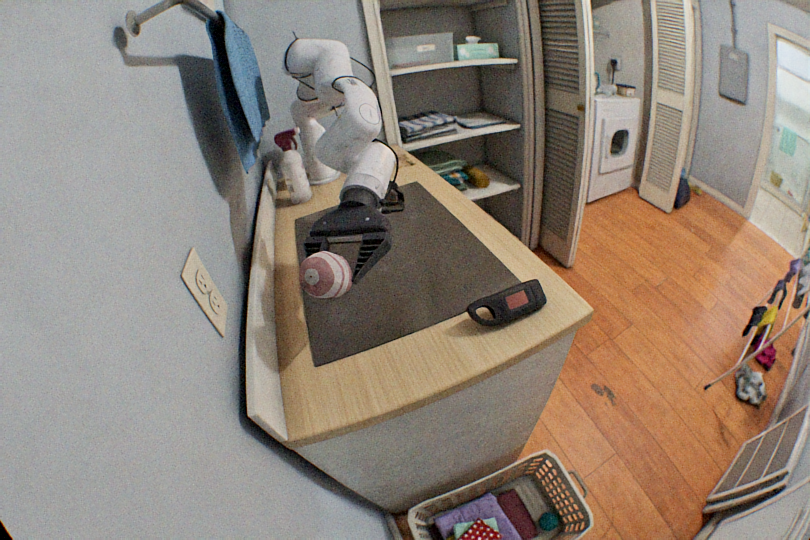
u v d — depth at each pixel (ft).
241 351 1.415
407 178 3.284
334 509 1.542
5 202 0.186
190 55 1.446
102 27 0.455
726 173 6.501
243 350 1.447
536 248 6.710
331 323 1.788
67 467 0.189
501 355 1.468
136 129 0.810
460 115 5.561
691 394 3.174
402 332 1.670
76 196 0.457
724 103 5.512
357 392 1.414
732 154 5.984
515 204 6.144
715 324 3.940
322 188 3.438
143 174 0.857
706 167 7.320
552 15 3.843
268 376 1.355
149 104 0.917
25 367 0.189
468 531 2.362
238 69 1.395
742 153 5.540
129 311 0.631
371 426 1.384
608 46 6.857
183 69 1.327
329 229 1.579
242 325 1.566
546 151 5.459
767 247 4.877
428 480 2.352
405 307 1.815
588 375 4.091
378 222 1.509
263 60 3.133
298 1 2.842
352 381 1.468
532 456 2.692
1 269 0.171
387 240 1.473
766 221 5.736
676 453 2.584
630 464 2.778
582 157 4.588
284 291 2.093
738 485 1.355
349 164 1.818
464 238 2.269
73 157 0.438
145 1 0.721
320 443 1.336
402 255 2.212
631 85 6.823
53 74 0.281
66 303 0.371
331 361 1.573
